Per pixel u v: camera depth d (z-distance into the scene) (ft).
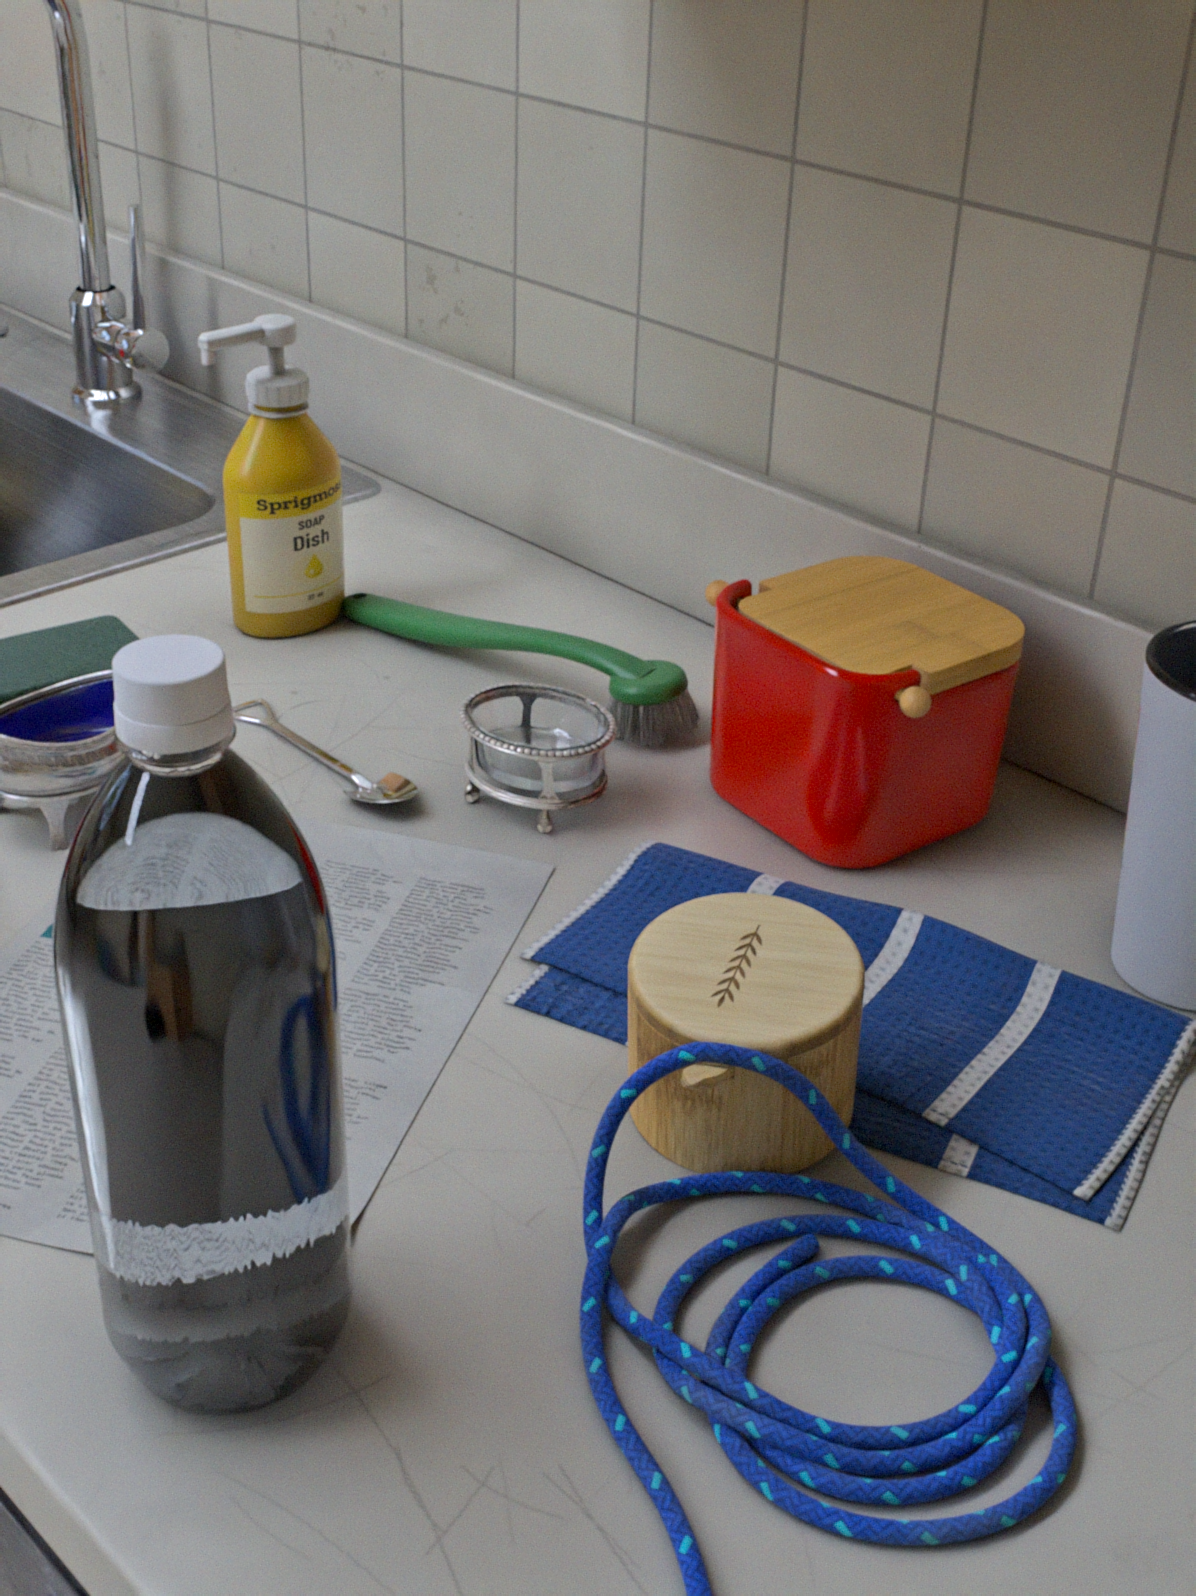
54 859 2.932
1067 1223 2.307
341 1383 2.057
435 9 3.752
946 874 2.976
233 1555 1.864
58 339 5.112
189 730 1.653
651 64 3.392
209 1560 1.858
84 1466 1.950
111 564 3.856
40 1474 1.944
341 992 2.659
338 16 3.974
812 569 3.139
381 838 2.997
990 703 2.941
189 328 4.734
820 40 3.109
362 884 2.894
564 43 3.529
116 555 3.908
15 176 5.193
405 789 3.104
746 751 3.026
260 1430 1.998
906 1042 2.592
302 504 3.492
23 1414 2.005
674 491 3.665
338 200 4.185
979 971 2.696
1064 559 3.107
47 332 5.162
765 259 3.354
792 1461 1.956
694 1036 2.238
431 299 4.067
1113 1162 2.387
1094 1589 1.861
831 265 3.251
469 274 3.949
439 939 2.778
